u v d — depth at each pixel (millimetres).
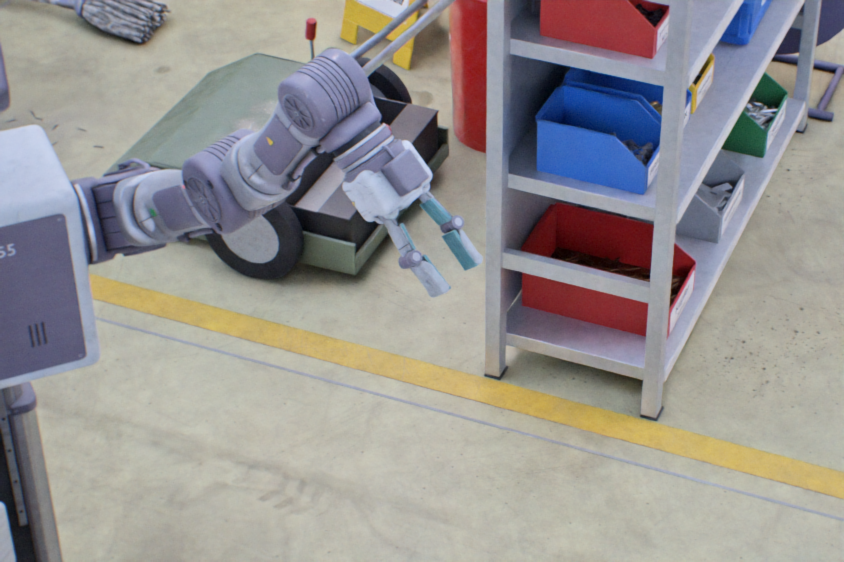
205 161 2122
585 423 4104
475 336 4336
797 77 4987
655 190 3905
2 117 5023
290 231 4358
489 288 4079
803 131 5075
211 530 3811
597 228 4335
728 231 4526
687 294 4275
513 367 4251
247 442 4025
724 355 4307
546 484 3948
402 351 4285
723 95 4216
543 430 4083
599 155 3873
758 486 3962
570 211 4335
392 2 5249
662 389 4117
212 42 5371
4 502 2786
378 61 4081
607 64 3702
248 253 4449
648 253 4324
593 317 4214
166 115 4793
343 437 4047
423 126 4698
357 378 4205
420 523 3845
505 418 4111
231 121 4620
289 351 4274
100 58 5282
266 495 3897
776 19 4501
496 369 4205
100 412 4089
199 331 4322
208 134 4571
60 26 5418
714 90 4232
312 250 4437
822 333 4383
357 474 3956
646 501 3916
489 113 3818
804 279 4549
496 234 3988
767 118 4865
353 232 4412
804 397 4197
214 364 4229
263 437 4039
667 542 3822
